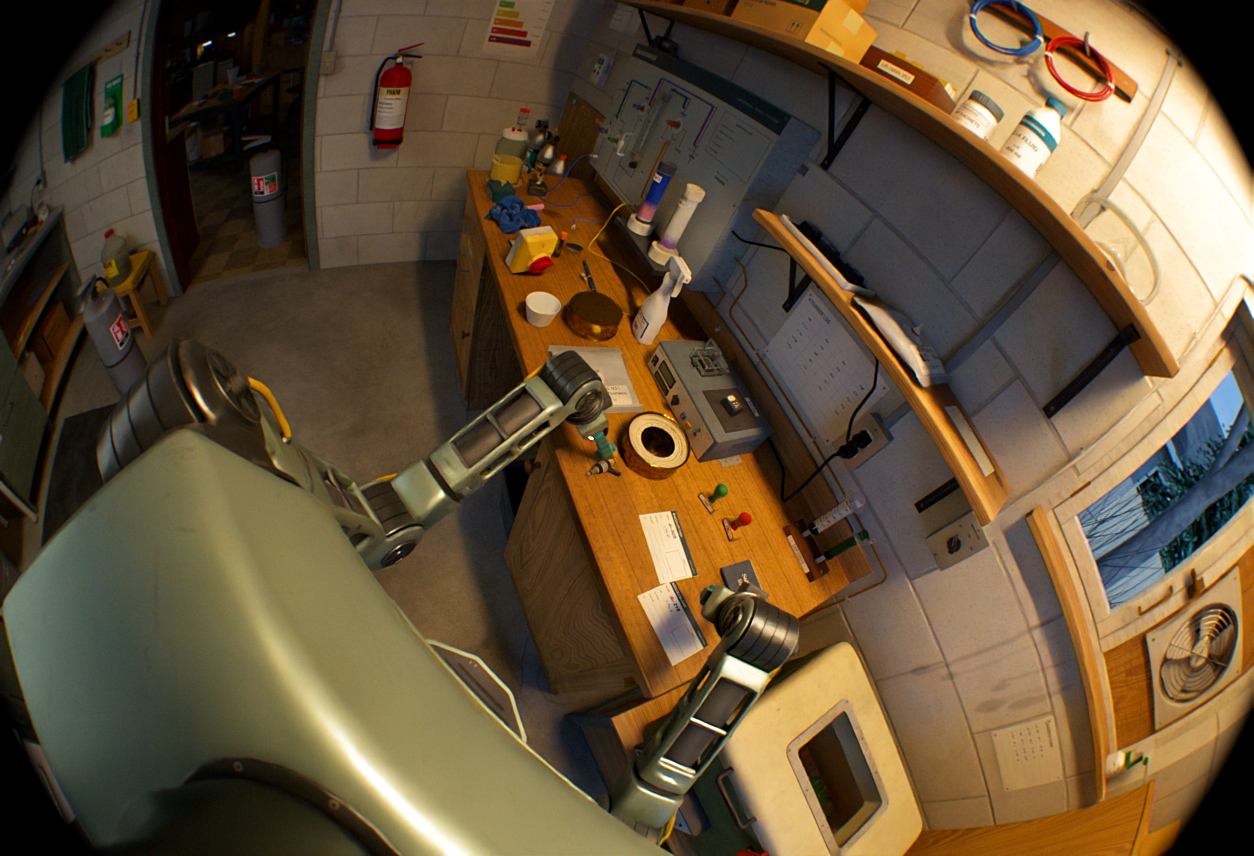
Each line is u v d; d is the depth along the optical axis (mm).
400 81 1170
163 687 51
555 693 1143
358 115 1303
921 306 629
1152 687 213
